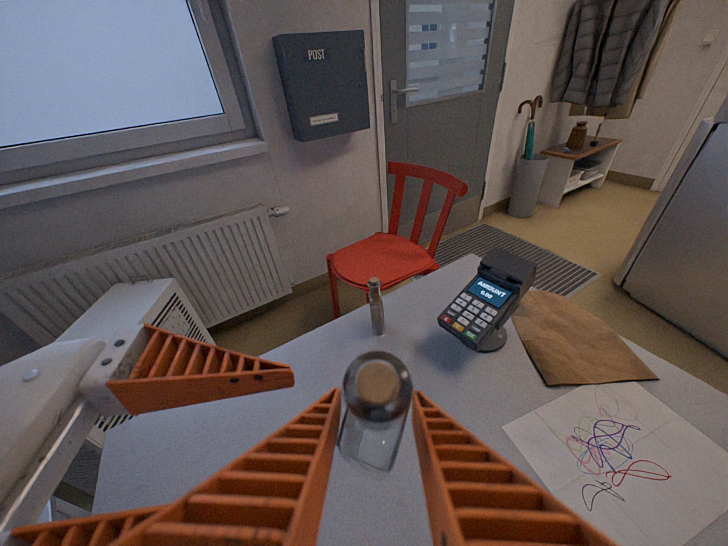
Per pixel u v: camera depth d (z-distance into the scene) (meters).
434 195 1.990
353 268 1.221
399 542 0.321
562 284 1.684
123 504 0.373
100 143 1.085
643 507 0.327
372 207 1.771
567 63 1.936
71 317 1.129
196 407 0.474
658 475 0.349
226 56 1.172
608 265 1.793
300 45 1.078
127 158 1.163
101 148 1.093
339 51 1.156
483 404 0.438
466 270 0.709
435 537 0.079
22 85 0.942
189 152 1.199
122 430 0.453
